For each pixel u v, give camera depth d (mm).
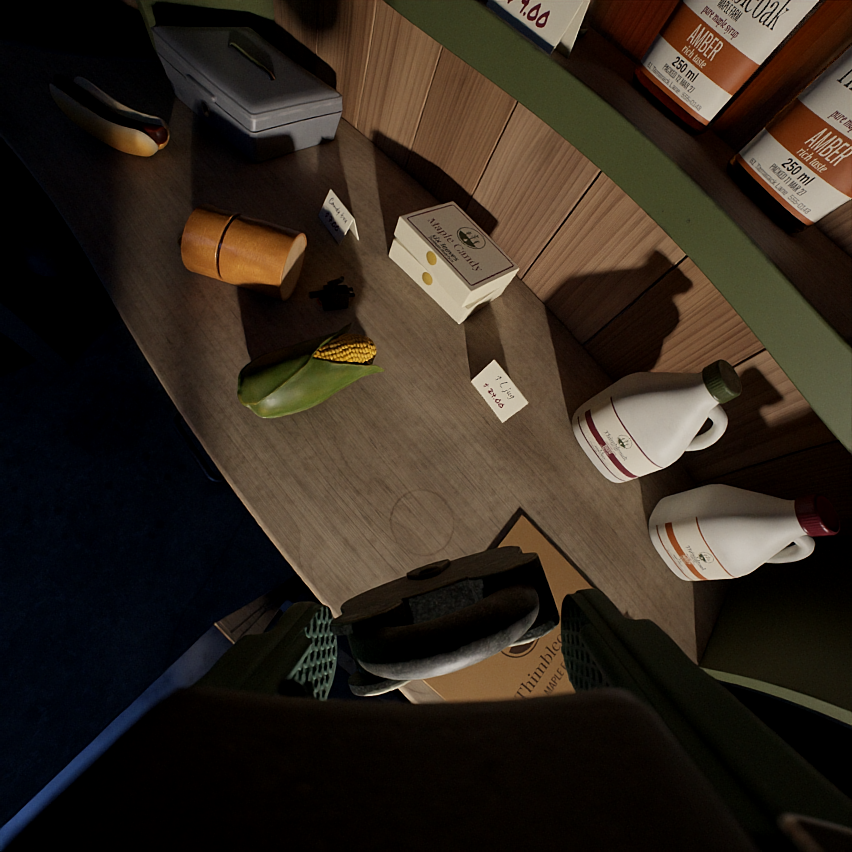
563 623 101
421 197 546
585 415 428
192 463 1121
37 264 918
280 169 486
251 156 467
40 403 1024
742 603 405
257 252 337
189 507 1071
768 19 188
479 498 384
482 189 493
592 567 393
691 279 363
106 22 583
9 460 939
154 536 1007
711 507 358
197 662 256
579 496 422
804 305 160
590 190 390
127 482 1036
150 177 417
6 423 971
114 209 384
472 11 190
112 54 610
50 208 829
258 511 317
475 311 476
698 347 398
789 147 194
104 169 401
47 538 903
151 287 362
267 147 464
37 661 798
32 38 556
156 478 1069
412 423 394
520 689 319
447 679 306
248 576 1051
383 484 360
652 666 58
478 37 197
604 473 436
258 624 397
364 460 364
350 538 332
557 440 443
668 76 222
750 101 251
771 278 165
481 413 425
